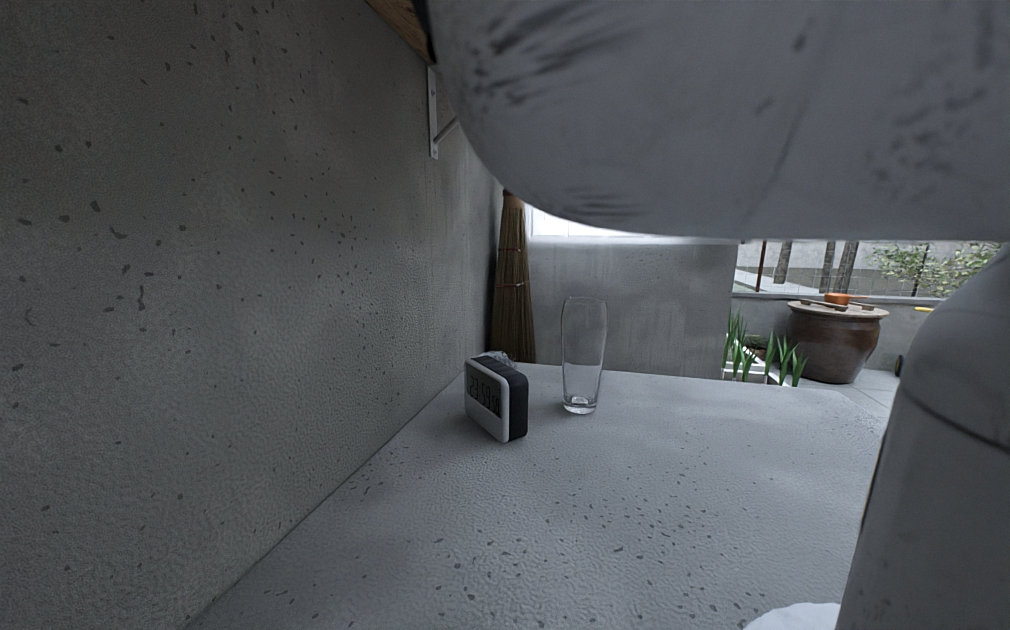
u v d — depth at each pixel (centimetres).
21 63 15.3
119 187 18.7
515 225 76.0
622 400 55.0
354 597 24.8
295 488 31.0
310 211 30.7
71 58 16.7
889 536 7.6
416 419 48.8
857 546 9.2
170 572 22.1
